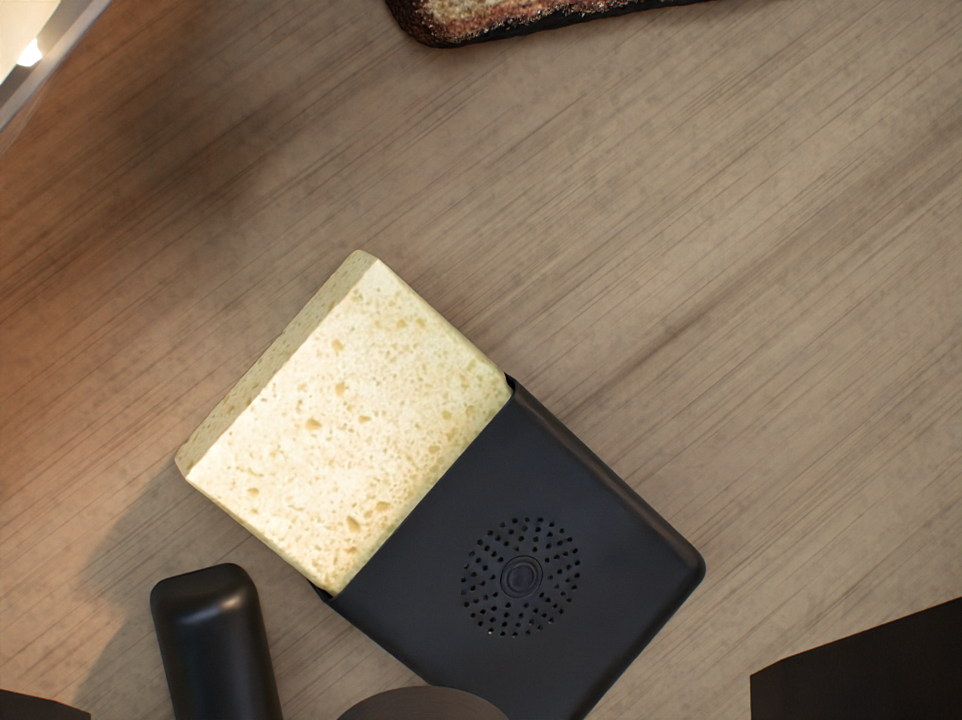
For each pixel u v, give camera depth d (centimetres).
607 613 35.2
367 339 32.2
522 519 33.8
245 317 32.8
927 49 37.4
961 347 39.9
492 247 34.5
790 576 39.6
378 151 33.0
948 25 37.5
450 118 33.4
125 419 32.4
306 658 35.2
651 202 35.7
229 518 33.8
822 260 37.7
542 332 35.4
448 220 34.0
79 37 20.7
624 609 35.3
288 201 32.6
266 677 33.2
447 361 33.0
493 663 34.4
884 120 37.4
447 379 33.1
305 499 32.5
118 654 33.6
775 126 36.4
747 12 35.4
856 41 36.6
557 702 35.2
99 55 30.5
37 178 30.6
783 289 37.5
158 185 31.5
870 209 37.9
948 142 38.3
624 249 35.7
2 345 31.1
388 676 36.1
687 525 38.1
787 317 37.7
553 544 34.2
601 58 34.4
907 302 38.9
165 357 32.4
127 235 31.5
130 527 33.0
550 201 34.7
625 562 35.0
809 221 37.3
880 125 37.4
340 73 32.3
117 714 33.9
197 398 32.9
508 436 33.2
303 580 34.7
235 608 32.3
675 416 37.2
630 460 37.1
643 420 36.9
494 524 33.6
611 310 35.9
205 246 32.2
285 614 34.8
